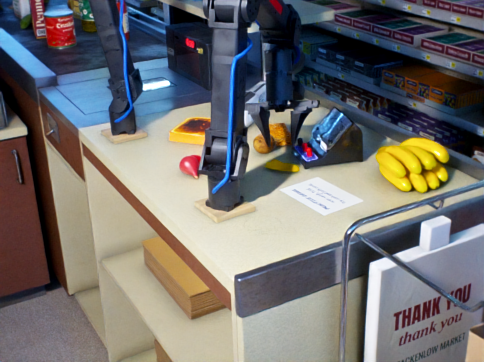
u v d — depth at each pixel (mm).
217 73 1268
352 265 1225
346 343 1294
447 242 1236
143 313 1714
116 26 1596
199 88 2058
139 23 2787
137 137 1703
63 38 2520
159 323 1676
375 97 3507
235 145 1289
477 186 1279
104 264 1928
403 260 1197
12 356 2329
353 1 3799
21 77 2277
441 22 3268
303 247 1218
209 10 1238
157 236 2019
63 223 2326
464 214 1325
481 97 3003
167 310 1723
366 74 3408
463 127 2901
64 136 1952
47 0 3311
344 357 1269
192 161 1486
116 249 1967
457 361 1382
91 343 2379
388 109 3336
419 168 1381
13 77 2400
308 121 1782
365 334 1252
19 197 2376
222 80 1267
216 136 1312
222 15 1237
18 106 2465
